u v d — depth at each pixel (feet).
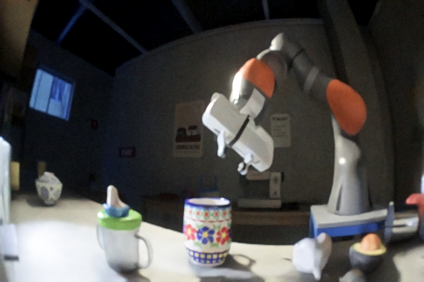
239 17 9.717
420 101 2.156
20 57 1.072
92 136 11.236
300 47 2.292
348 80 4.265
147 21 9.646
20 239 0.332
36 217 0.692
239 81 1.686
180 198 6.217
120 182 8.060
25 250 0.306
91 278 0.484
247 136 1.412
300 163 5.404
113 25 6.795
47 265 0.361
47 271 0.328
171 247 1.082
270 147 1.499
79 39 8.972
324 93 2.073
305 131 5.468
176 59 7.734
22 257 0.247
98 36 9.777
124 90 8.855
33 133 5.896
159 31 10.767
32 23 4.177
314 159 5.248
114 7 7.760
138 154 7.784
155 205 5.421
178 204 5.007
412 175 2.699
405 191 3.043
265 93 1.605
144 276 0.663
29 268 0.241
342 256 0.746
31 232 0.480
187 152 6.858
